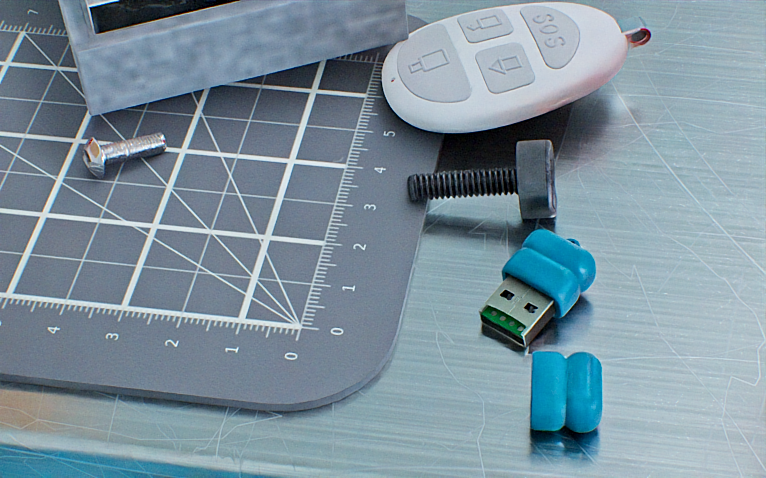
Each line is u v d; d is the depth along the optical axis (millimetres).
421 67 438
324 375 384
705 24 468
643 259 409
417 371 387
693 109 444
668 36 465
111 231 417
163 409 382
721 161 431
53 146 438
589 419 368
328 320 395
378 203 421
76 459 379
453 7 476
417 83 435
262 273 406
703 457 368
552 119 443
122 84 437
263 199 423
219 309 398
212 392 381
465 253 412
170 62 437
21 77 457
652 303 399
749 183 425
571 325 395
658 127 440
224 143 437
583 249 395
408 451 372
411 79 437
